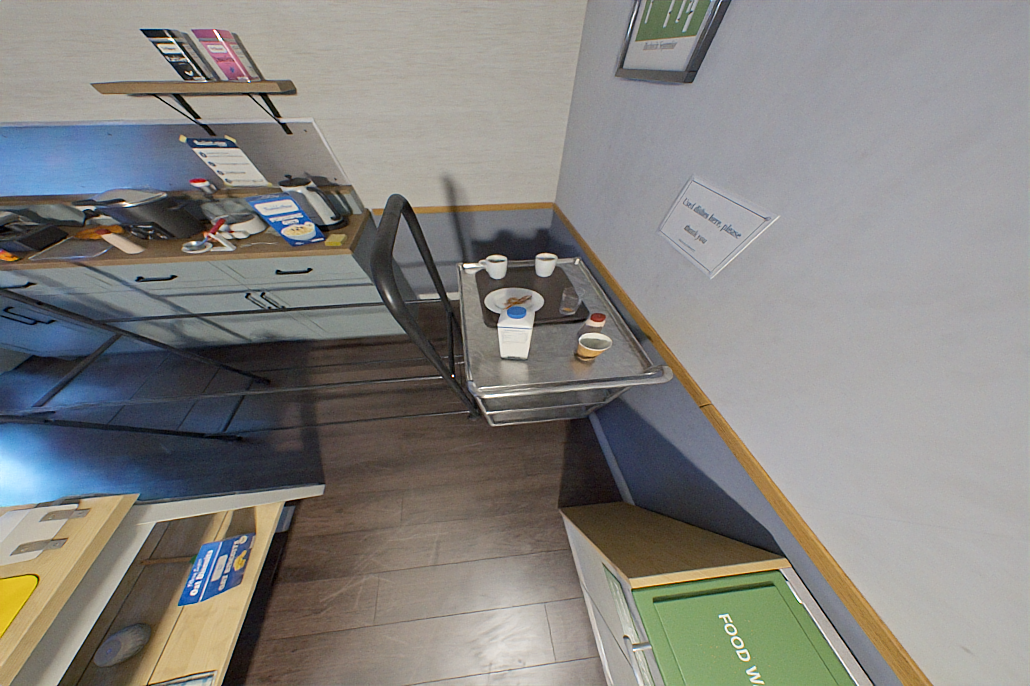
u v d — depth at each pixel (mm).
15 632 430
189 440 1361
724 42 439
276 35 807
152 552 884
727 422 566
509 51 885
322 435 1378
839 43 313
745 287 476
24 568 484
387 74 908
